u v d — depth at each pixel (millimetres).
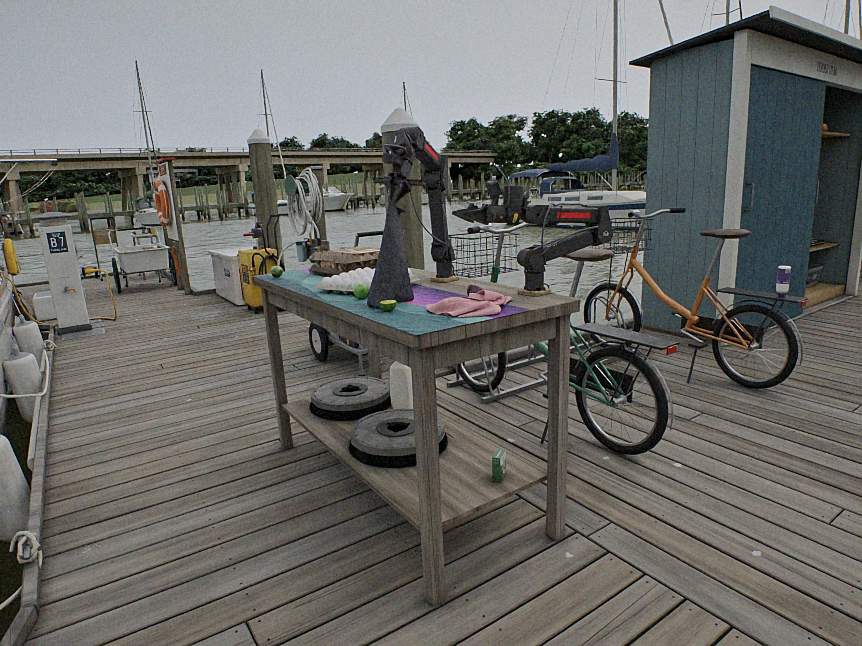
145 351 4529
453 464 1976
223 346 4571
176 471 2496
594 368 2610
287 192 4861
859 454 2328
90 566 1841
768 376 3315
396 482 1871
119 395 3517
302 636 1523
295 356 4197
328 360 4063
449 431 2244
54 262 5126
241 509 2171
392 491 1816
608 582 1679
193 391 3532
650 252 4340
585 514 2037
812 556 1720
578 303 1683
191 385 3652
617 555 1804
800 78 3922
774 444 2475
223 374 3851
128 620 1592
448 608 1609
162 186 6775
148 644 1502
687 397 3066
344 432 2279
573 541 1887
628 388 2462
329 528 2027
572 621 1536
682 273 4139
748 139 3640
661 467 2340
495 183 1658
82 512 2175
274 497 2251
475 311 1540
